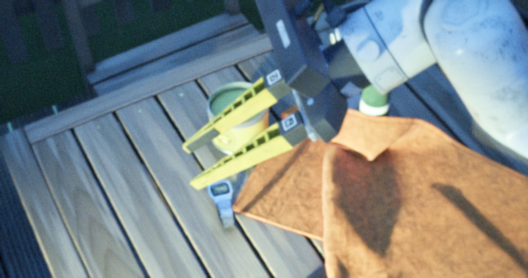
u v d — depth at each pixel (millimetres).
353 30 694
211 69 1462
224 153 1328
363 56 674
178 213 1252
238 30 1984
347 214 1202
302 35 674
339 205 1211
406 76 710
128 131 1374
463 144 1319
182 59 1925
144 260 1198
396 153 1301
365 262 1158
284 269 1174
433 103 1375
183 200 1269
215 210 1252
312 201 1248
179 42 1967
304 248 1196
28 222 2207
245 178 1290
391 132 1262
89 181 1306
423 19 651
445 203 1223
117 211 1262
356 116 1272
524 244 1170
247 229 1225
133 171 1314
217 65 1469
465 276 1137
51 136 1383
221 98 1330
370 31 686
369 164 1289
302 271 1170
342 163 1273
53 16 2523
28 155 1352
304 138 726
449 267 1148
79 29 1845
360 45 673
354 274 1148
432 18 636
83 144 1360
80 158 1340
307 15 2716
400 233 1193
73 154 1347
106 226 1244
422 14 650
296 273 1168
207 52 1936
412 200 1235
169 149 1341
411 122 1274
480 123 683
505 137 674
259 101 771
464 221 1199
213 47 1947
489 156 1291
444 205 1221
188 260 1194
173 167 1314
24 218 2217
